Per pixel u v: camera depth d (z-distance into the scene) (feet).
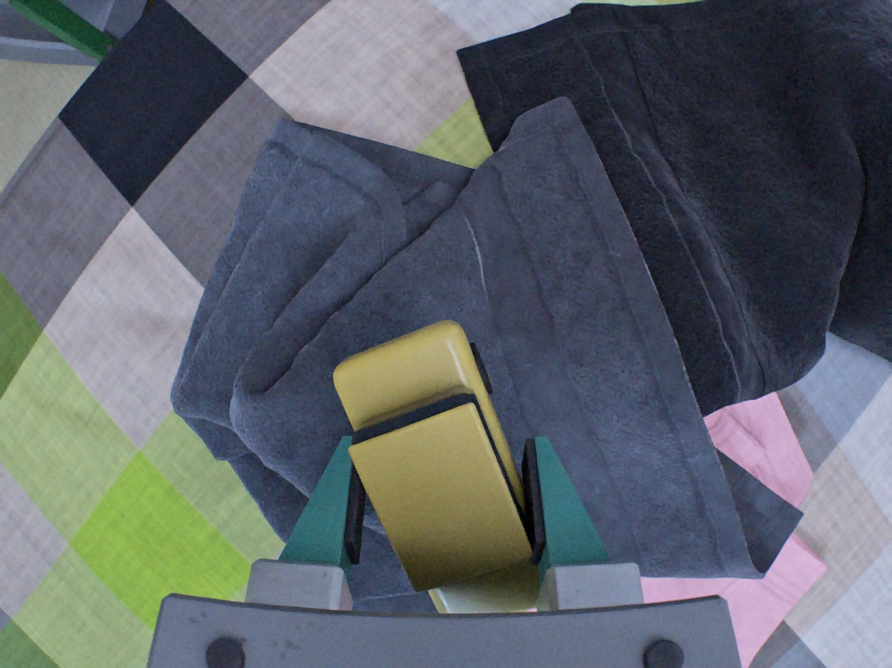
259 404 0.545
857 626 0.784
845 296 0.634
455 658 0.259
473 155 0.732
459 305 0.672
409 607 0.687
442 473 0.387
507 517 0.390
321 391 0.588
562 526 0.386
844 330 0.644
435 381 0.424
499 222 0.697
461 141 0.730
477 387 0.427
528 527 0.416
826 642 0.786
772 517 0.668
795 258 0.621
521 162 0.690
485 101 0.714
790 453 0.692
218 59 0.722
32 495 0.776
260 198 0.714
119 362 0.757
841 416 0.754
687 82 0.695
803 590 0.758
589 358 0.641
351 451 0.387
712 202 0.682
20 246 0.745
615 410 0.626
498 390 0.683
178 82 0.725
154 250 0.744
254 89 0.726
